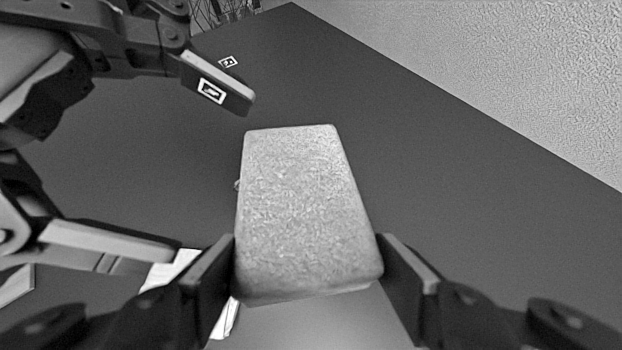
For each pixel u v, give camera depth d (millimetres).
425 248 362
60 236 61
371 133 501
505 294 323
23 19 64
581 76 405
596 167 458
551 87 447
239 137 510
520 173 430
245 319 318
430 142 480
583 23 370
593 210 385
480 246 360
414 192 417
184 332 52
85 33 73
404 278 66
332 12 838
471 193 411
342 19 816
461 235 371
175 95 602
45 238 60
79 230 64
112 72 94
